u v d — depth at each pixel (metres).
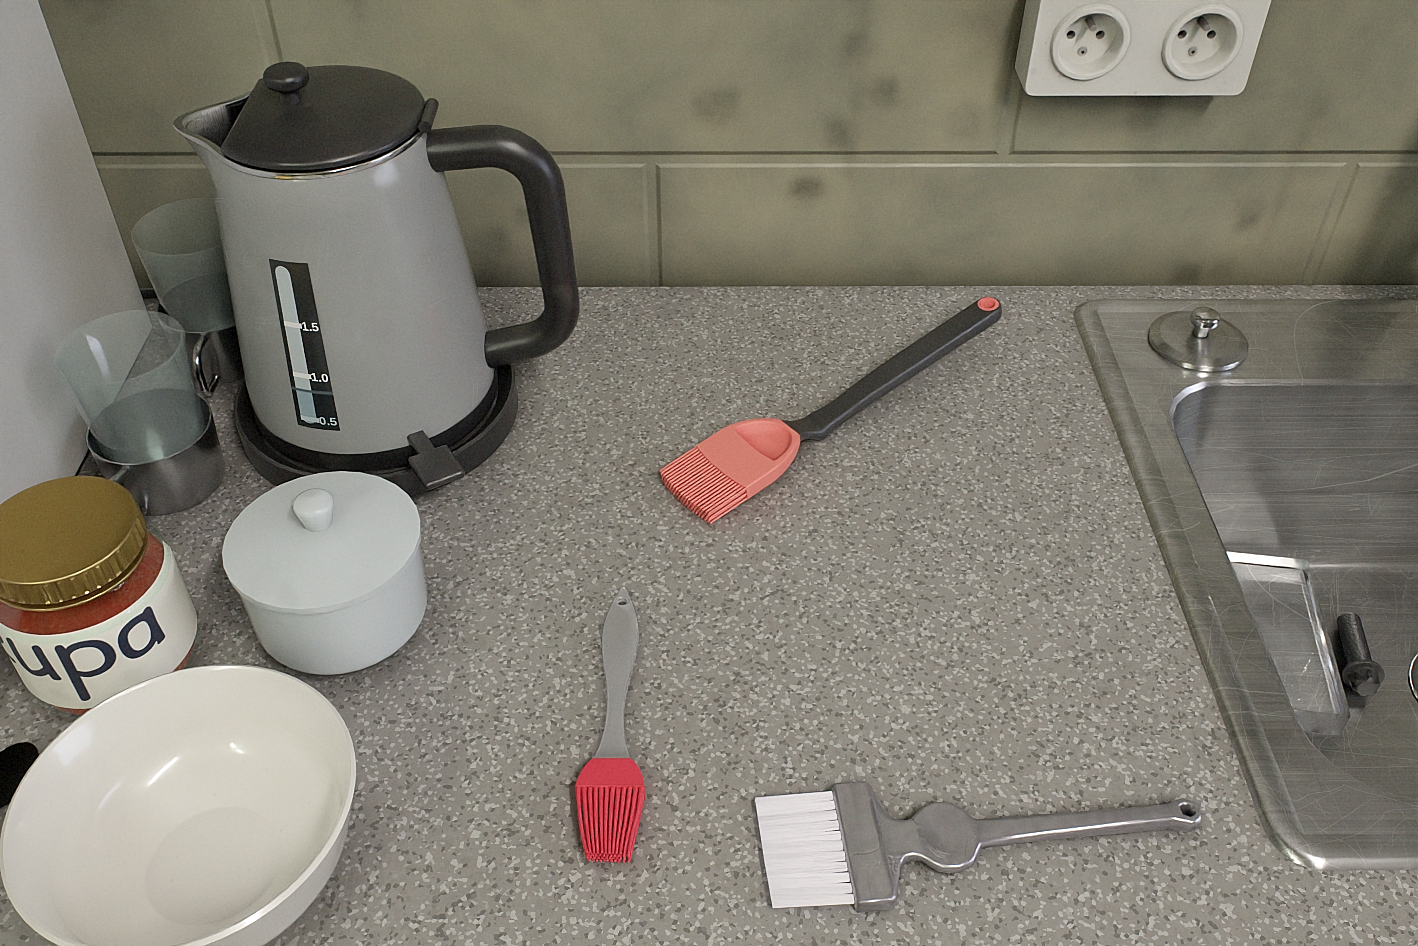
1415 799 0.639
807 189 0.931
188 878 0.601
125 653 0.650
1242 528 0.968
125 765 0.620
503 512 0.792
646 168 0.919
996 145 0.909
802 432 0.825
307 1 0.836
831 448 0.837
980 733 0.671
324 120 0.695
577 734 0.670
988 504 0.798
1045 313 0.948
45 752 0.586
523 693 0.690
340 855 0.586
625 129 0.899
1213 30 0.838
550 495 0.803
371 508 0.687
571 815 0.634
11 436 0.720
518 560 0.762
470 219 0.946
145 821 0.617
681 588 0.746
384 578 0.656
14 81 0.724
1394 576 0.986
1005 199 0.938
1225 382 0.888
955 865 0.606
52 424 0.766
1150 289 0.972
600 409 0.866
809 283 0.986
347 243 0.703
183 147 0.906
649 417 0.860
